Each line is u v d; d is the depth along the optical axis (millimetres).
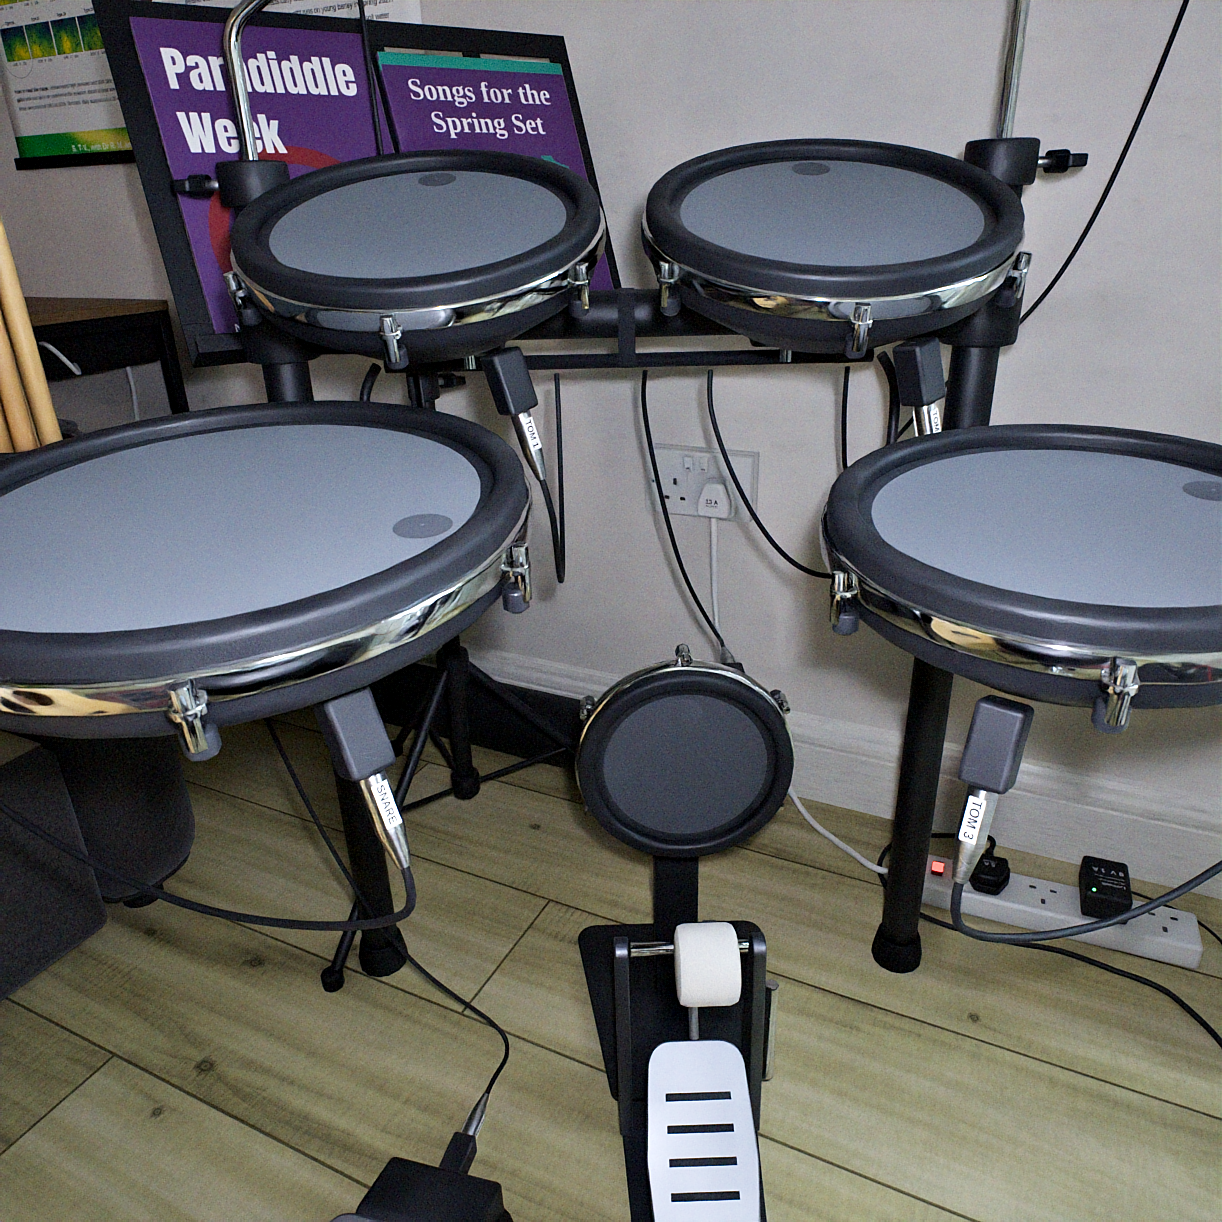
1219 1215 761
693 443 1196
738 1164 706
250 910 1126
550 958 1041
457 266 517
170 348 1462
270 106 841
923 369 546
